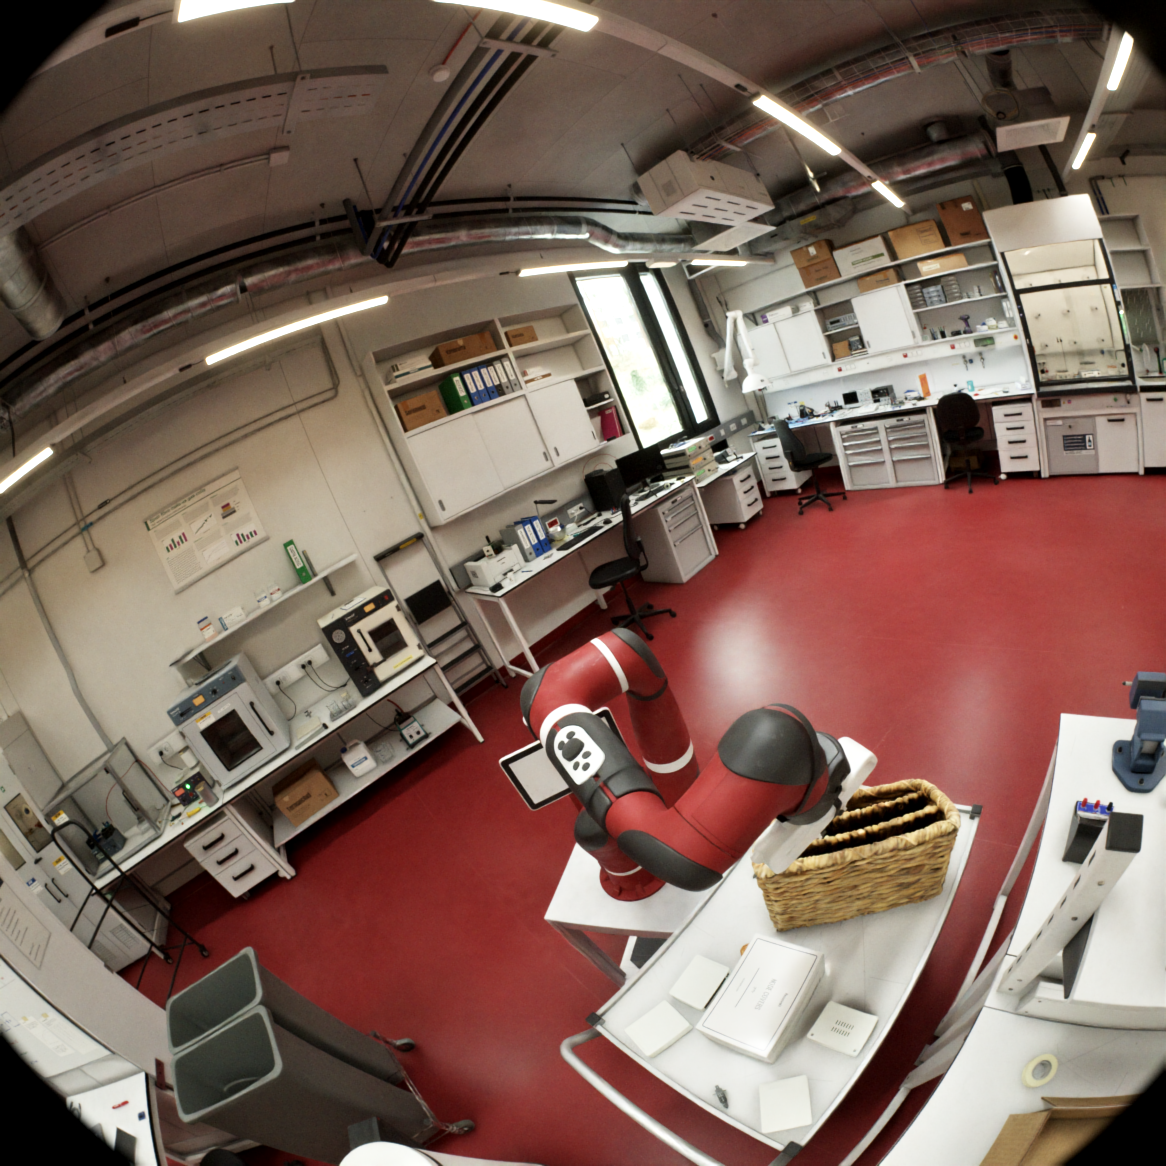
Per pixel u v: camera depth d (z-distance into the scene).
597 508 4.623
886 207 3.542
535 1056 1.059
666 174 2.402
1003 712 1.612
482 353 3.583
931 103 1.886
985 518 3.174
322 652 3.094
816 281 4.448
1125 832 0.177
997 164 2.284
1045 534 2.537
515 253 4.055
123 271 1.235
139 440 2.184
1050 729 1.362
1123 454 2.412
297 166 1.461
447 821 2.535
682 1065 0.480
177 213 1.189
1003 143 1.509
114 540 2.106
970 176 2.529
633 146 2.596
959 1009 0.523
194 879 2.266
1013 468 3.436
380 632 3.177
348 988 1.441
